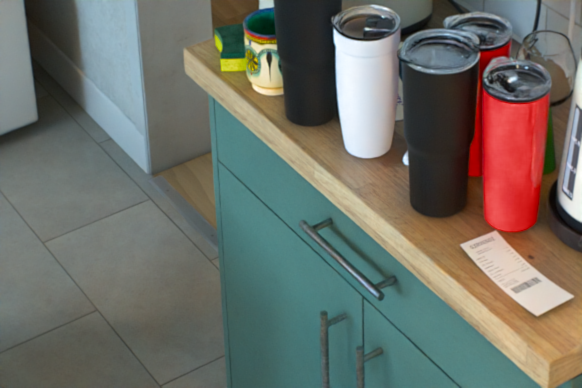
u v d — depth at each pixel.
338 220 2.173
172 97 3.793
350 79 2.035
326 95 2.153
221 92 2.297
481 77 1.972
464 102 1.897
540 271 1.880
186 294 3.452
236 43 2.317
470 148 2.029
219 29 2.355
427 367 2.070
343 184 2.051
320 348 2.341
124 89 3.851
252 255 2.462
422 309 2.037
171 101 3.796
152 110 3.773
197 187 3.802
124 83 3.840
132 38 3.696
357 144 2.086
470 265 1.895
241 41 2.322
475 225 1.964
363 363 2.152
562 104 2.197
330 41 2.109
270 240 2.387
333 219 2.185
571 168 1.895
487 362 1.933
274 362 2.505
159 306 3.420
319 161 2.098
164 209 3.729
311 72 2.125
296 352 2.420
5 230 3.680
